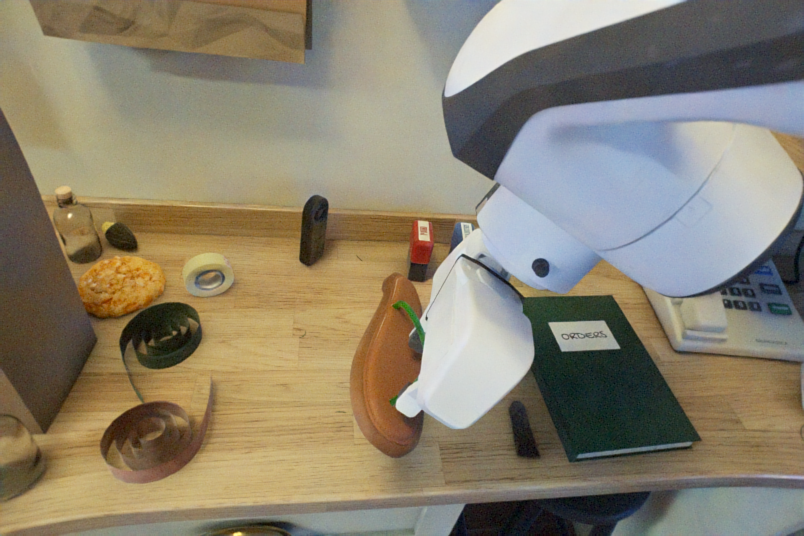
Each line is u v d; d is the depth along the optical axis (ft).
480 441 1.752
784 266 2.814
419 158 2.225
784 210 0.733
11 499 1.431
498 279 1.328
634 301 2.411
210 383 1.678
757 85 0.349
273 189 2.246
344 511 1.742
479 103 0.698
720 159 0.713
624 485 1.738
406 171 2.263
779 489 2.601
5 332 1.334
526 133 0.685
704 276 0.777
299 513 1.572
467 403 1.052
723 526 2.917
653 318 2.342
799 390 2.147
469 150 0.766
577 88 0.519
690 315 2.148
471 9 1.832
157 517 1.475
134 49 1.787
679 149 0.698
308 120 2.045
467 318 1.045
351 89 1.979
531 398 1.914
